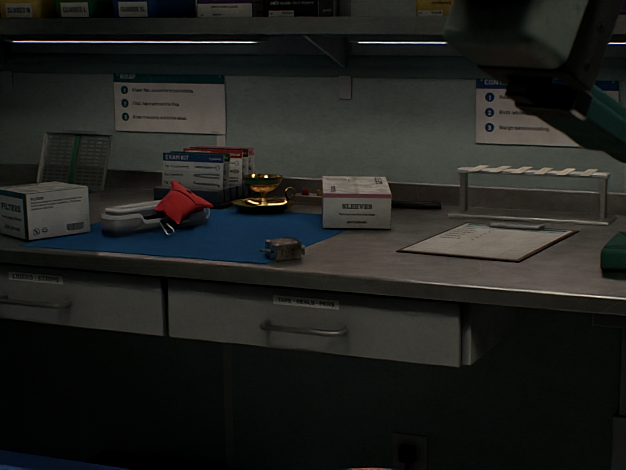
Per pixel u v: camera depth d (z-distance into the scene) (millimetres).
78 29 2938
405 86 2927
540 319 2889
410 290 2129
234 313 2297
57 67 3286
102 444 3431
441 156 2920
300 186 2990
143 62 3183
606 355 2842
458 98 2882
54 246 2453
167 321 2378
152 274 2327
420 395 3037
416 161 2946
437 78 2889
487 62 565
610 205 2708
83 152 3305
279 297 2255
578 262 2245
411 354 2172
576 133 600
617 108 587
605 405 2861
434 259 2288
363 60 2950
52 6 3060
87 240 2507
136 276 2367
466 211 2726
